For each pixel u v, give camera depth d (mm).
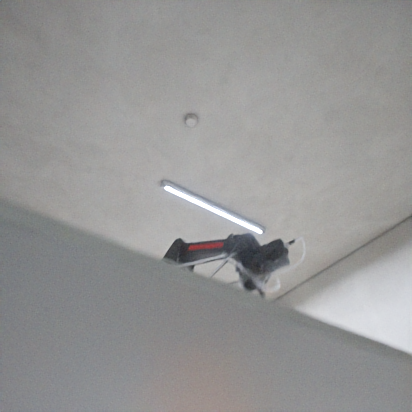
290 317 476
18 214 340
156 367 591
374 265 3731
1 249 360
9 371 604
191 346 530
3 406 750
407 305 3262
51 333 499
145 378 628
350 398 710
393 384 650
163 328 487
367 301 3625
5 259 373
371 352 546
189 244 1080
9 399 716
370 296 3620
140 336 506
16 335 504
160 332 496
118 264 379
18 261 375
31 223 342
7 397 706
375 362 575
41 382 644
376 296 3563
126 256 383
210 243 1037
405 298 3305
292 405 744
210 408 760
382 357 560
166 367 591
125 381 640
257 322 474
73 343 523
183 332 496
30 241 351
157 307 445
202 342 520
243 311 453
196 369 597
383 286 3544
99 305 442
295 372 607
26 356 558
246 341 517
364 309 3616
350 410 771
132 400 720
